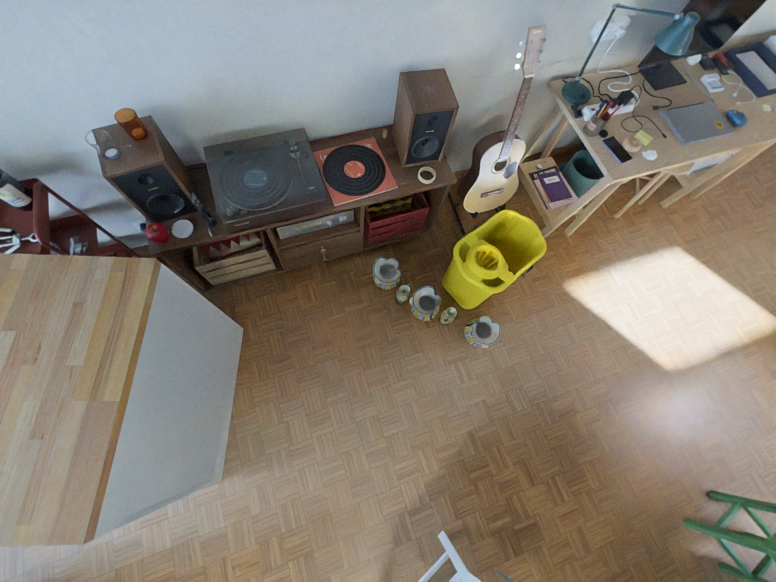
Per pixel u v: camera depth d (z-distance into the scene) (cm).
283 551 162.0
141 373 104.1
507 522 173.7
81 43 105.7
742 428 200.1
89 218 158.8
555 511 177.2
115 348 99.3
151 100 128.0
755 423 201.7
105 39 106.8
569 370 203.6
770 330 223.8
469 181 203.4
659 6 165.7
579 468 185.3
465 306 206.3
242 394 184.3
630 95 167.3
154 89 124.8
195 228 148.0
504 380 198.4
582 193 235.4
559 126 207.9
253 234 189.9
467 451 183.7
